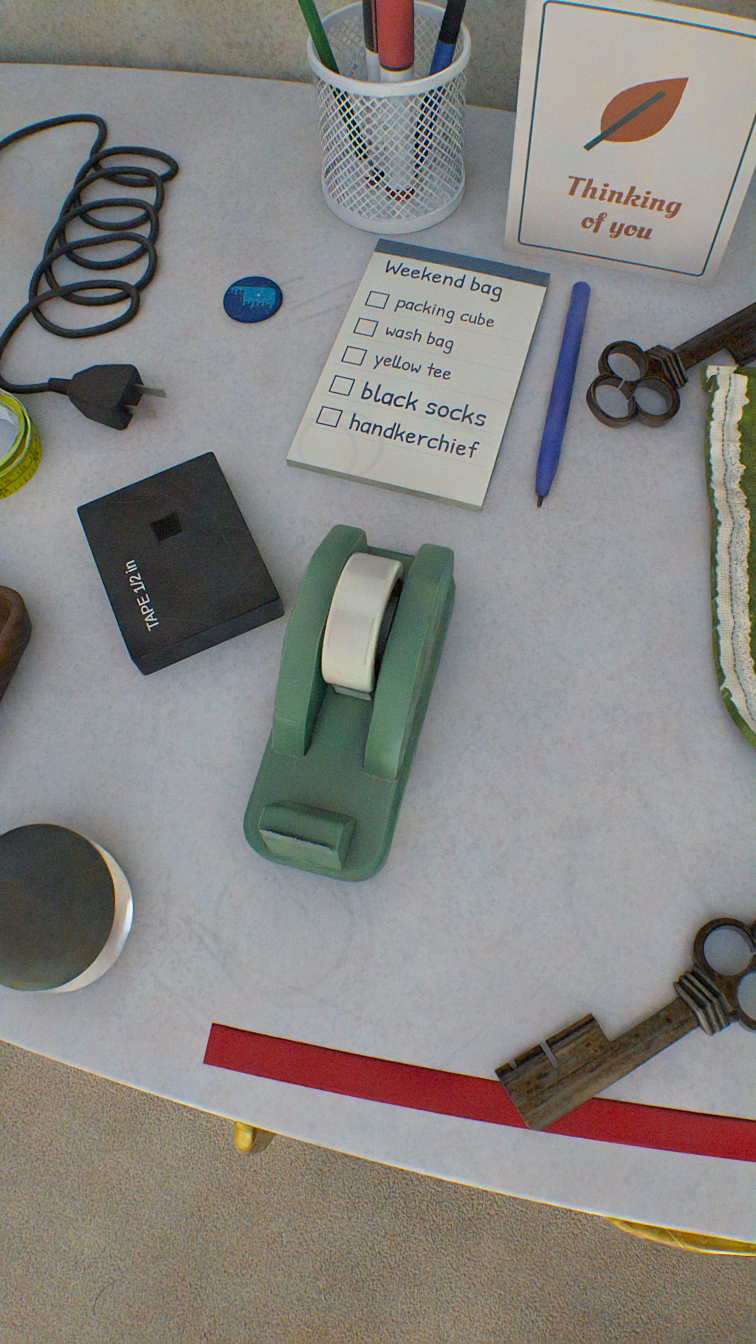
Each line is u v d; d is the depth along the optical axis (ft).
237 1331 3.352
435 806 1.233
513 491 1.415
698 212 1.423
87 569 1.383
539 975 1.145
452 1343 3.319
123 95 1.829
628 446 1.443
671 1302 3.347
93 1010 1.139
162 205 1.683
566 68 1.240
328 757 1.202
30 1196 3.568
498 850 1.208
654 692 1.286
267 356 1.529
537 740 1.264
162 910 1.188
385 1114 1.085
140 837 1.226
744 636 1.297
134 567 1.315
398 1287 3.417
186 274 1.609
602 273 1.586
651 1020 1.097
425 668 1.208
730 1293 3.346
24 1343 3.317
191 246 1.636
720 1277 3.376
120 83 1.847
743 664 1.272
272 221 1.654
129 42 1.881
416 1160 1.062
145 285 1.591
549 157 1.397
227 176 1.708
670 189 1.395
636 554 1.369
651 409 1.470
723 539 1.345
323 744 1.209
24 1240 3.494
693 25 1.124
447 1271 3.438
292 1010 1.136
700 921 1.163
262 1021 1.131
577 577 1.357
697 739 1.258
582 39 1.189
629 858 1.198
